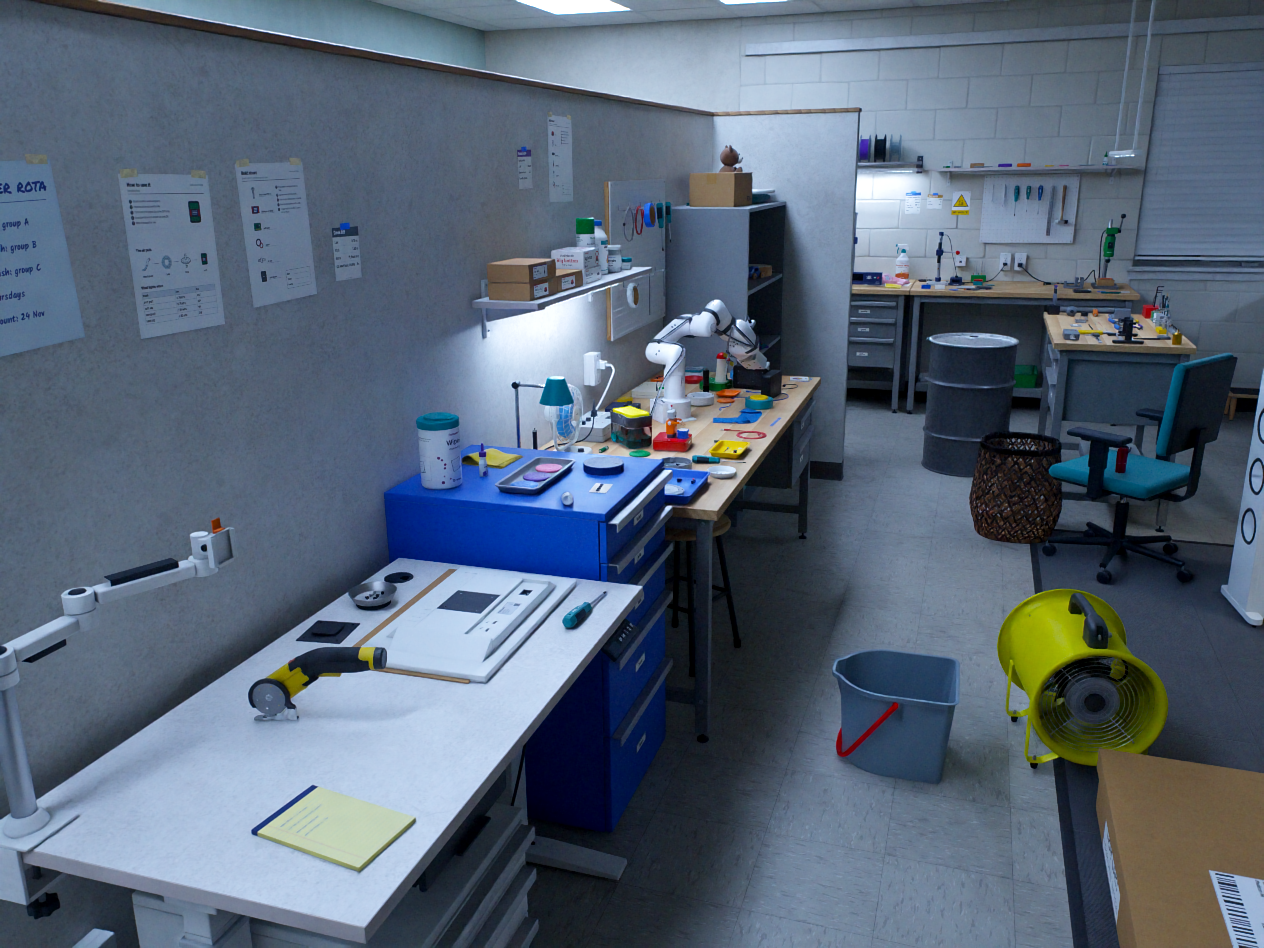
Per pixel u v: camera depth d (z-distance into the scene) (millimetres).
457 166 2853
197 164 1921
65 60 1639
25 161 1584
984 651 3709
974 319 7534
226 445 2052
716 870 2576
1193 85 6764
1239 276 6932
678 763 3034
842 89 7391
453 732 1807
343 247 2373
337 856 1476
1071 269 7246
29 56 1579
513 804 2410
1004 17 6959
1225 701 3360
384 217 2526
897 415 7173
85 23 1669
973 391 5617
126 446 1811
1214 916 2167
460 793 1632
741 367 4424
